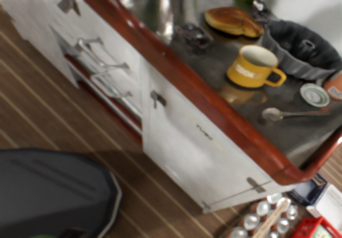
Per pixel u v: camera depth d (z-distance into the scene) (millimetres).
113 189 591
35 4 535
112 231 679
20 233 460
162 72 350
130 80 469
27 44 881
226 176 474
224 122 330
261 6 655
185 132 461
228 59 443
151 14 399
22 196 493
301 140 412
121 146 840
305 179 323
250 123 337
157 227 747
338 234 962
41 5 513
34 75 827
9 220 462
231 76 393
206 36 407
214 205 686
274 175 337
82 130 802
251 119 374
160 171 861
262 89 444
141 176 814
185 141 493
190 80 321
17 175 509
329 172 1405
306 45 528
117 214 656
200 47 418
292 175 315
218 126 348
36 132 726
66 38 555
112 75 516
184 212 819
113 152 813
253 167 374
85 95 882
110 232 675
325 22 659
